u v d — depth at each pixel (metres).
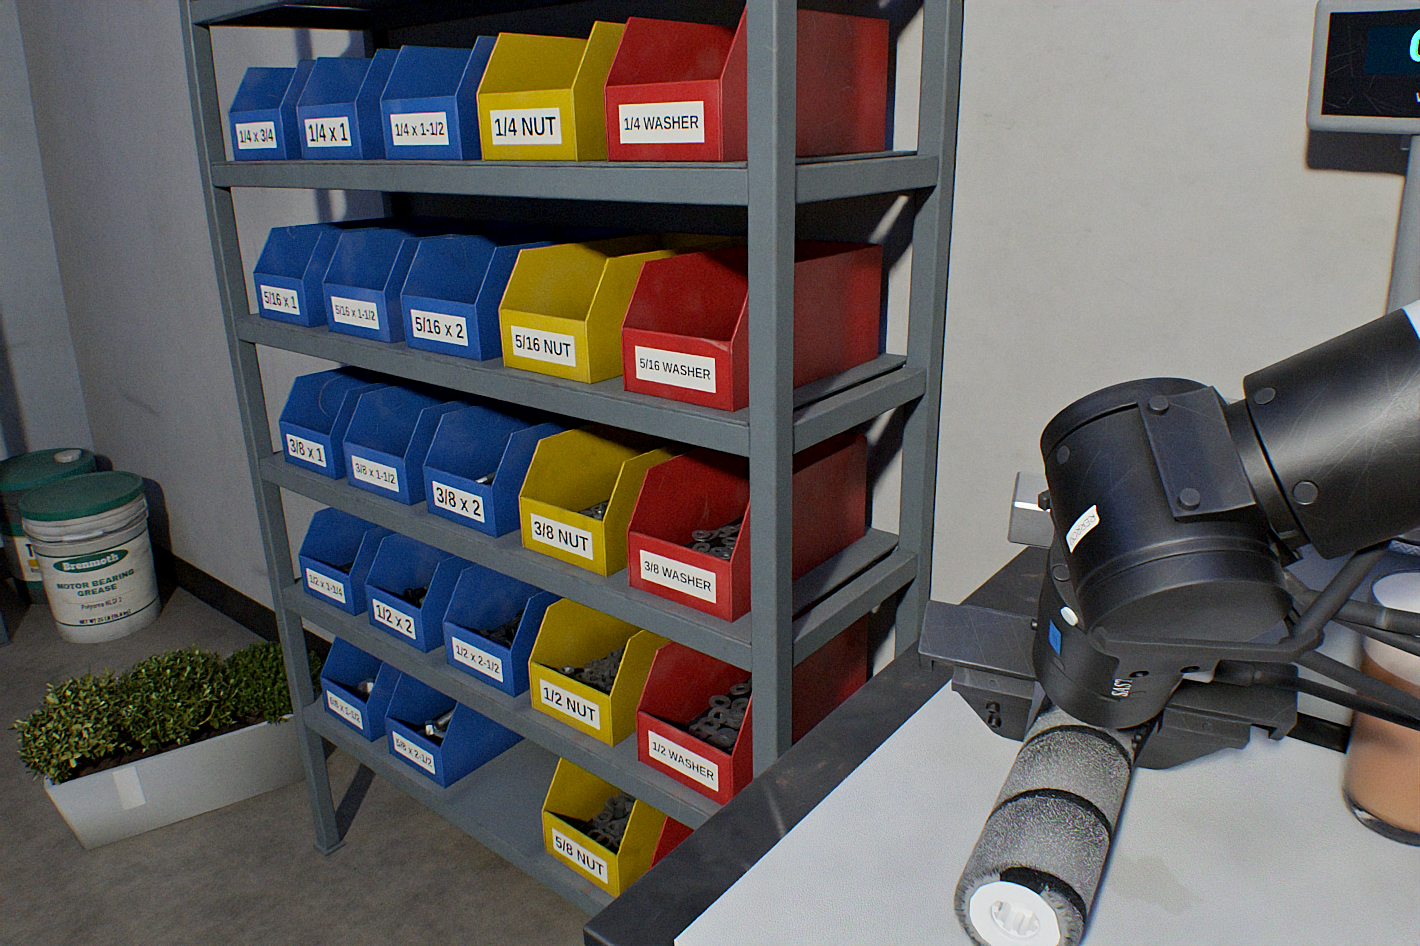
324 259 1.320
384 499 1.309
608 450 1.225
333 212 1.774
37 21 2.488
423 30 1.488
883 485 1.167
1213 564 0.262
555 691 1.174
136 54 2.138
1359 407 0.245
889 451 1.149
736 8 1.129
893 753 0.520
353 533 1.590
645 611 1.005
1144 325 0.933
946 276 1.033
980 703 0.458
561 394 1.002
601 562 1.058
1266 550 0.269
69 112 2.474
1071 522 0.297
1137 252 0.920
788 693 0.929
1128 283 0.932
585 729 1.156
